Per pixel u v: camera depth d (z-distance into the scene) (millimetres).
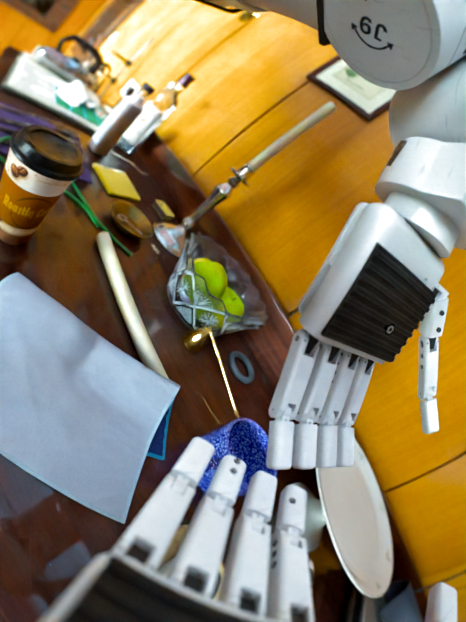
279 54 534
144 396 243
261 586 57
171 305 407
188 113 681
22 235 209
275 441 134
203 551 65
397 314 136
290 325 499
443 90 80
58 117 420
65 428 168
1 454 115
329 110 375
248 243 588
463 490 346
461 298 380
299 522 97
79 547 116
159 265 446
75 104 485
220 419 339
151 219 523
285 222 547
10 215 181
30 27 1160
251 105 580
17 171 153
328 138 492
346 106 465
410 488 407
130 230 423
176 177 633
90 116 531
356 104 448
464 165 76
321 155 503
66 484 140
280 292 554
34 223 208
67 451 158
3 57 322
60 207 304
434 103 88
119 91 894
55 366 189
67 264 269
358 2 60
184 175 621
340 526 229
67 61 485
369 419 463
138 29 902
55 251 262
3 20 925
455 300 386
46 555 96
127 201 480
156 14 839
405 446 423
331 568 284
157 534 64
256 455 287
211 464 204
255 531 84
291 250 542
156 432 243
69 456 156
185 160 679
